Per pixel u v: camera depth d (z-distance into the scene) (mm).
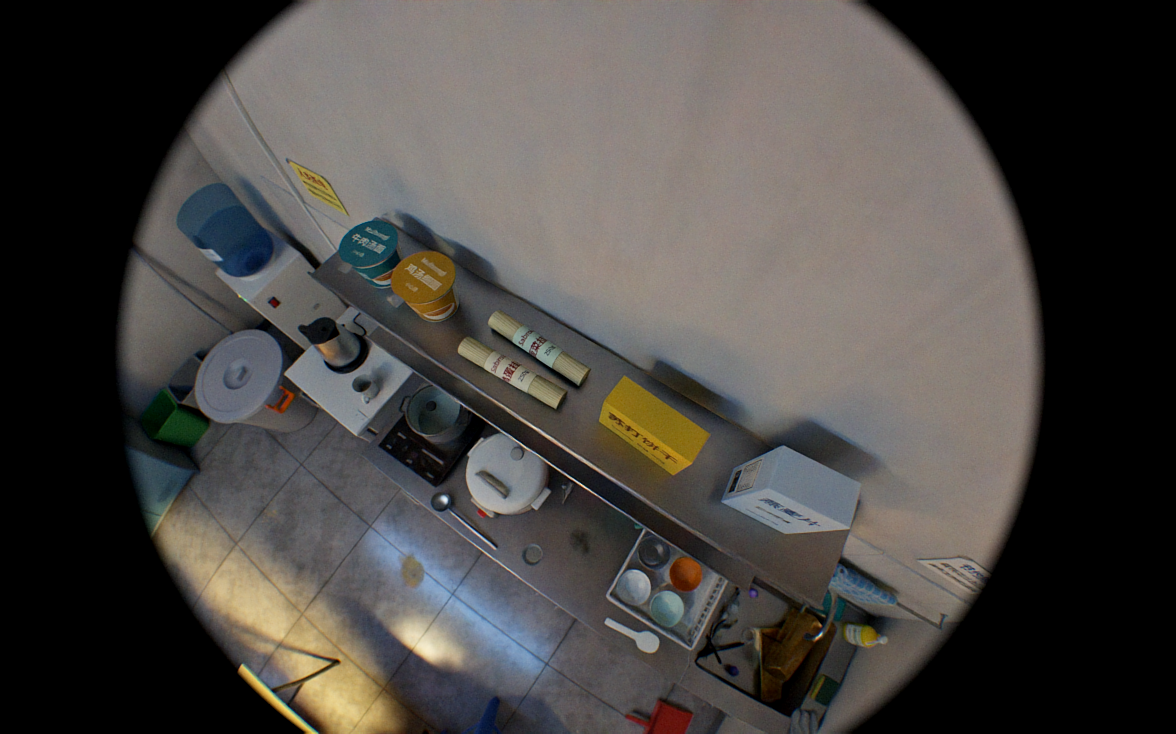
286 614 1916
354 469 2271
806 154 324
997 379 362
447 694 1808
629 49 336
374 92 588
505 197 628
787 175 349
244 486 2193
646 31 314
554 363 781
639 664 1898
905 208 306
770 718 1175
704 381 728
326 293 2034
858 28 225
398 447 1503
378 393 1592
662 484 723
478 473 1269
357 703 1754
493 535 1423
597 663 1897
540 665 1886
